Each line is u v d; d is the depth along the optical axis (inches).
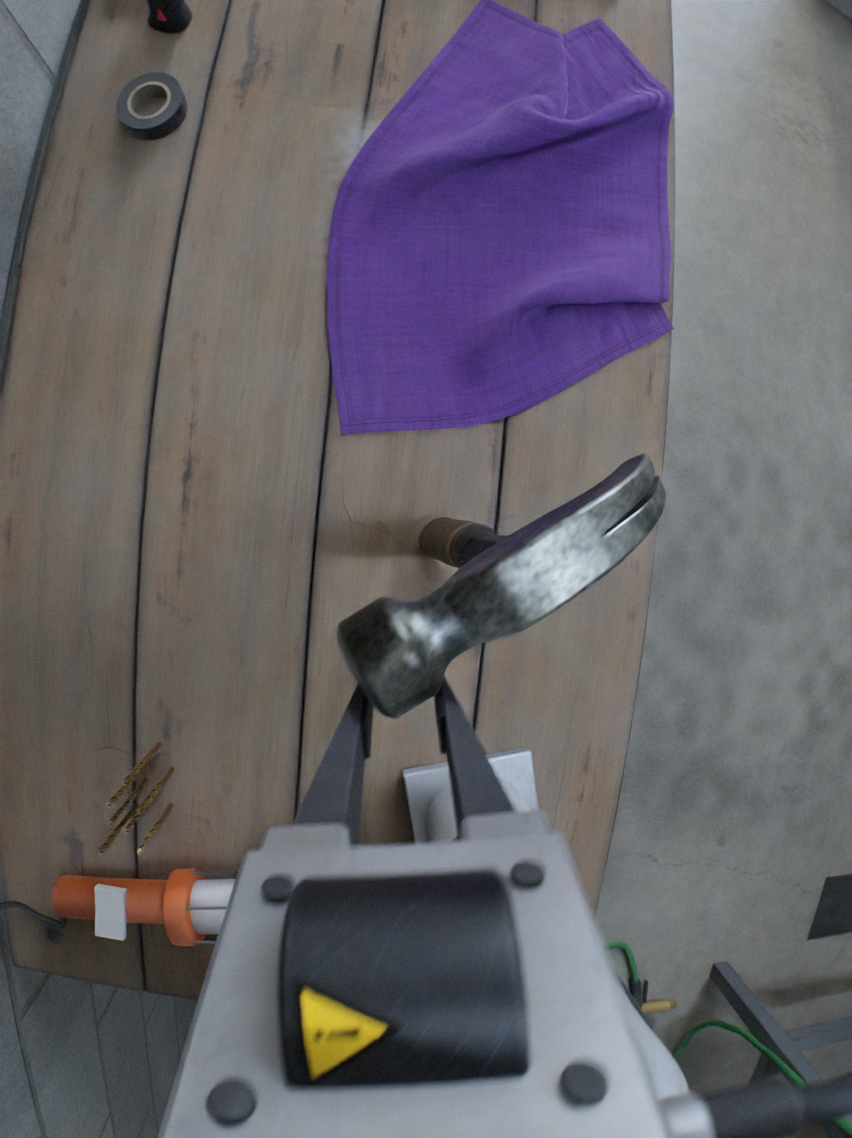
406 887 3.16
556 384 20.08
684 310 53.10
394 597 20.17
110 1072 30.36
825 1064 62.25
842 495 55.86
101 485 19.07
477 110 19.13
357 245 19.11
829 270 54.16
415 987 2.62
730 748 56.58
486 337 19.13
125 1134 31.49
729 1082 60.71
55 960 20.01
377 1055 2.47
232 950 3.34
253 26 18.23
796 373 54.52
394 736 20.50
